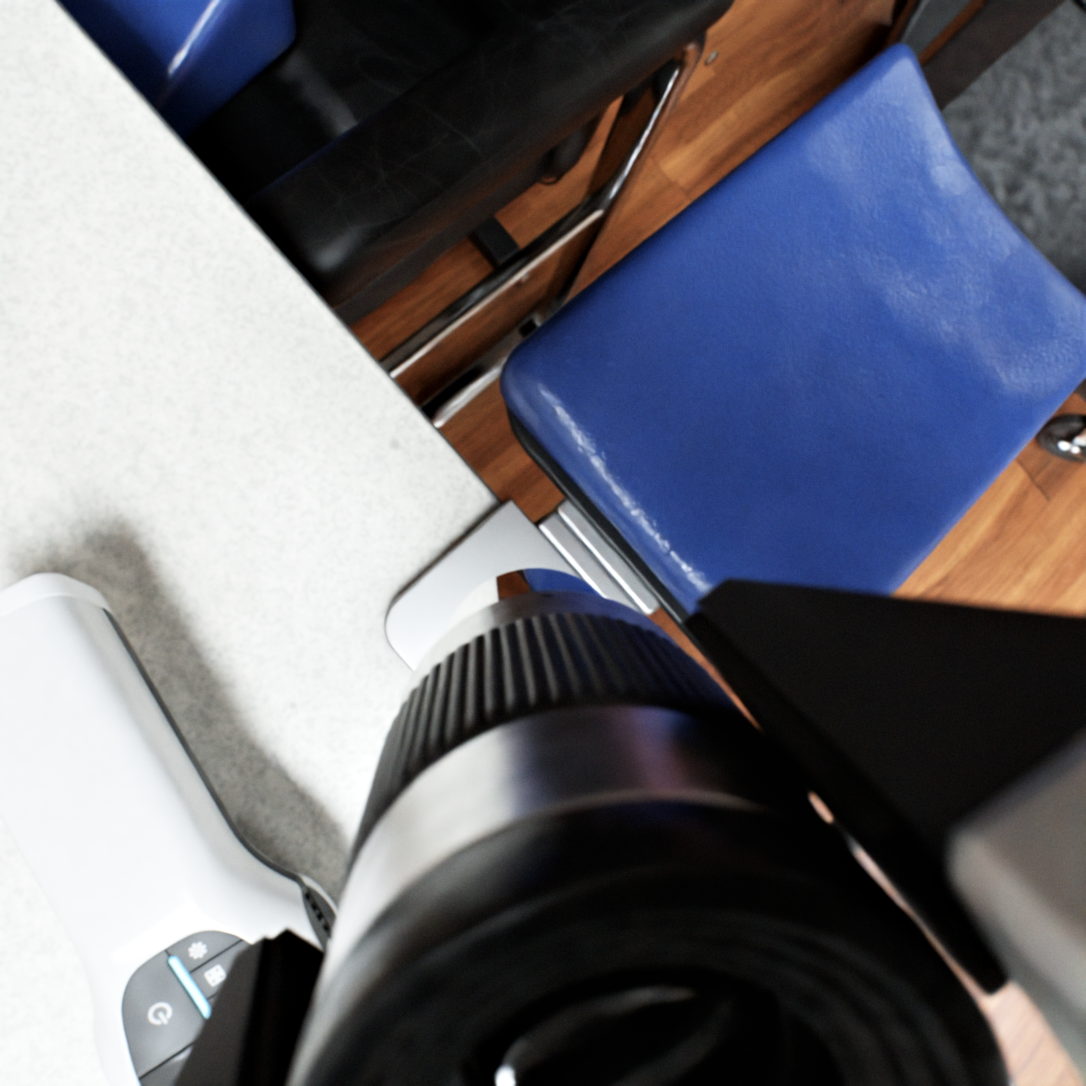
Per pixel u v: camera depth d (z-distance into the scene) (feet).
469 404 3.433
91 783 0.641
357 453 0.910
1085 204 3.595
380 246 1.128
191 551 0.856
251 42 1.529
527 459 3.477
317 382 0.906
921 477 0.926
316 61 1.695
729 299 0.889
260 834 0.848
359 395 0.917
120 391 0.853
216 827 0.700
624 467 0.849
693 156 3.828
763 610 0.166
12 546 0.814
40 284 0.842
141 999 0.638
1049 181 3.553
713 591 0.183
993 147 3.489
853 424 0.930
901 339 0.962
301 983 0.185
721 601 0.178
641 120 1.849
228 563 0.864
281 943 0.190
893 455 0.930
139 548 0.843
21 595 0.644
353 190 1.100
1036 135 3.558
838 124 0.930
